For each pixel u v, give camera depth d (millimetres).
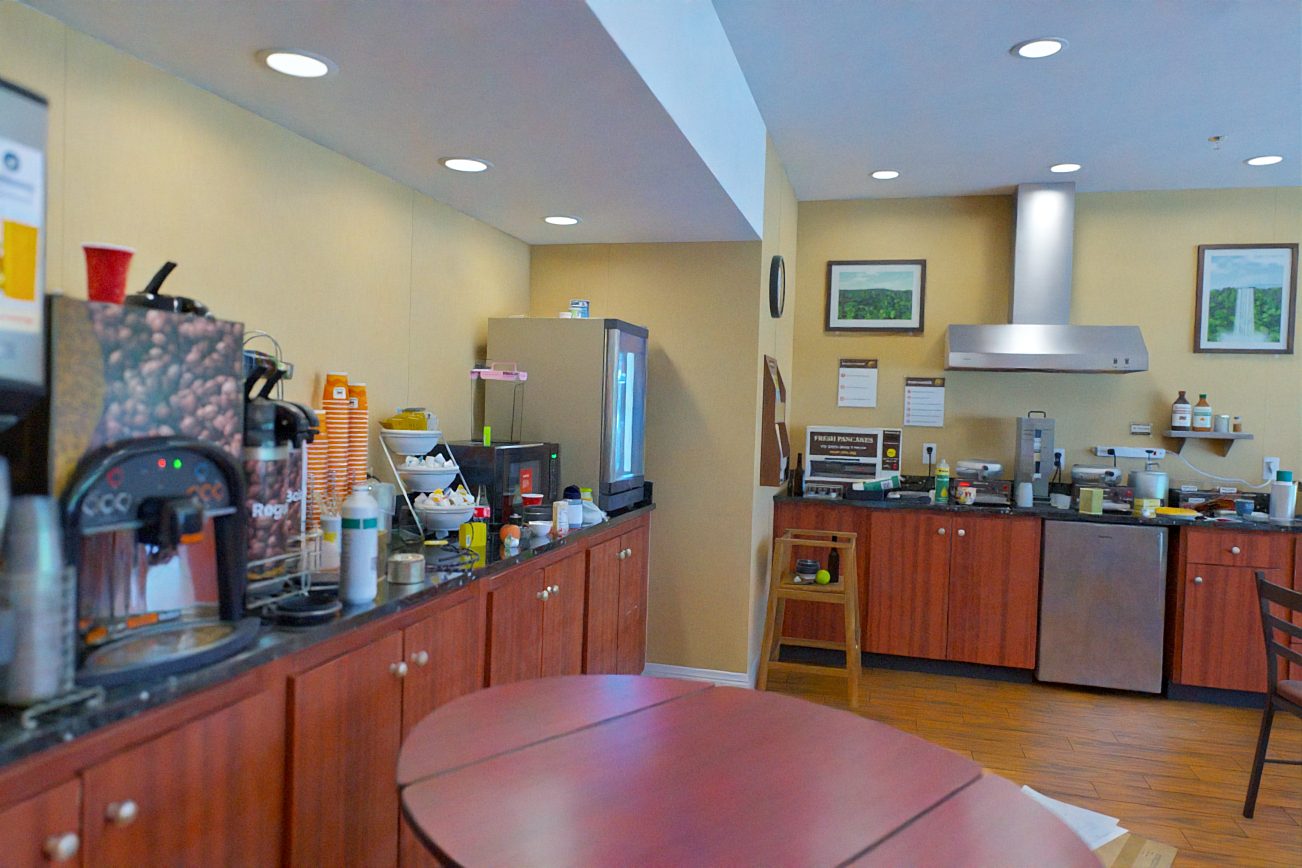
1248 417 4581
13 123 1029
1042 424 4558
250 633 1546
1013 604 4292
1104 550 4202
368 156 2743
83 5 1729
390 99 2214
